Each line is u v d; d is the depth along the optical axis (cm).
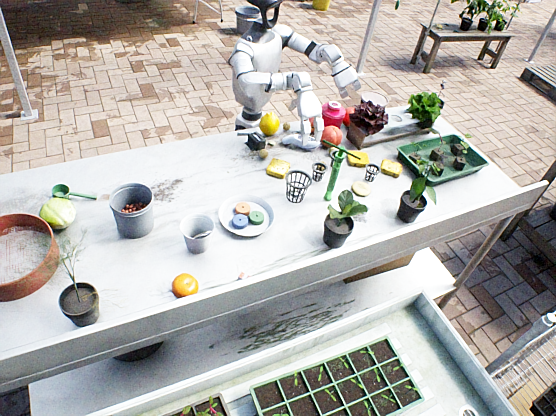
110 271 103.8
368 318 116.4
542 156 342.8
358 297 183.2
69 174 126.1
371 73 401.7
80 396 136.1
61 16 406.6
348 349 112.8
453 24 422.3
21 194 117.3
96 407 134.5
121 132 280.4
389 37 483.8
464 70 450.1
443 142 151.9
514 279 236.0
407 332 119.6
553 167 214.4
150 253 109.7
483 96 408.5
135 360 147.4
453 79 425.4
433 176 151.8
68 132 273.0
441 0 655.1
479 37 419.8
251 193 131.5
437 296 189.5
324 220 116.9
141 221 108.0
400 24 526.1
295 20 476.4
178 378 146.5
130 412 90.1
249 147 147.4
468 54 489.2
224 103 323.3
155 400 91.2
